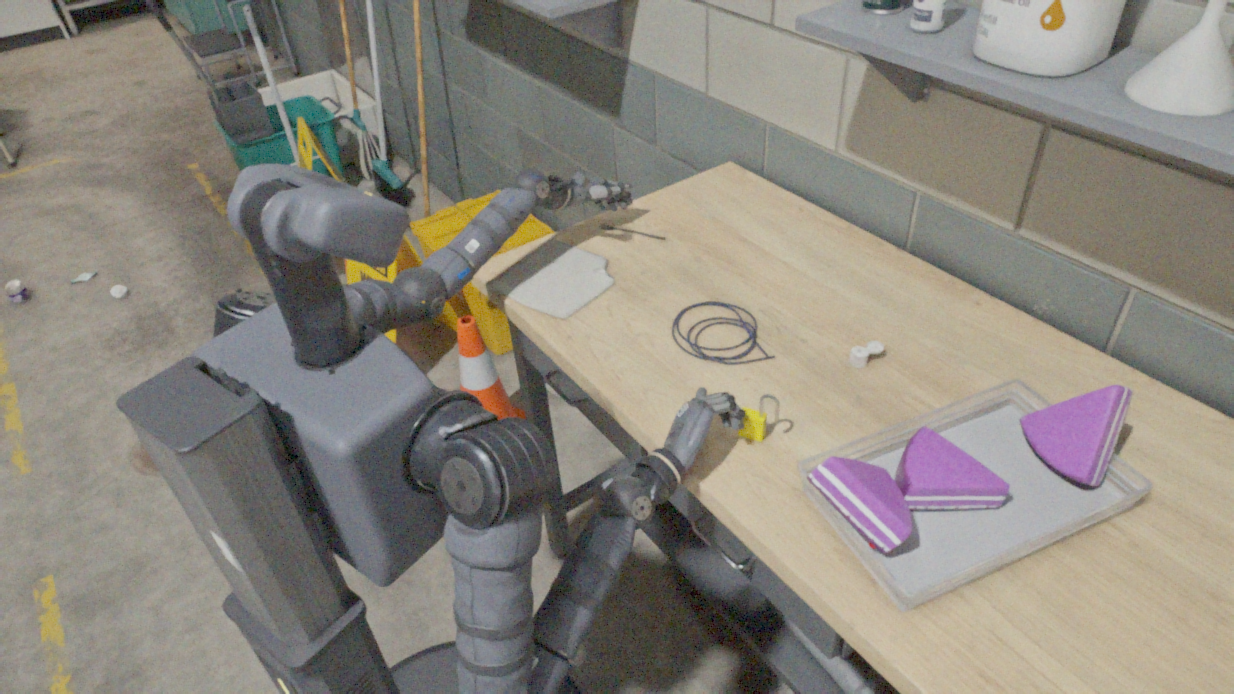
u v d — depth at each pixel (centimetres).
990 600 101.2
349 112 396.4
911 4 131.8
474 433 86.5
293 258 81.8
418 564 220.8
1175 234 118.6
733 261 161.4
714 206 178.1
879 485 105.9
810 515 112.8
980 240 146.3
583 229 174.1
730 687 189.2
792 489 116.4
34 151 442.5
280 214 78.9
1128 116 97.1
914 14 121.2
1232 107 96.2
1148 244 122.4
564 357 142.3
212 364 94.1
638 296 154.4
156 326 312.5
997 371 132.6
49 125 468.8
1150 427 121.4
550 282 158.9
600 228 174.0
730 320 147.1
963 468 110.0
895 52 118.4
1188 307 121.4
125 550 230.8
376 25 360.7
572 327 148.3
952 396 128.8
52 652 207.4
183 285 333.3
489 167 321.1
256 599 95.1
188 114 469.8
